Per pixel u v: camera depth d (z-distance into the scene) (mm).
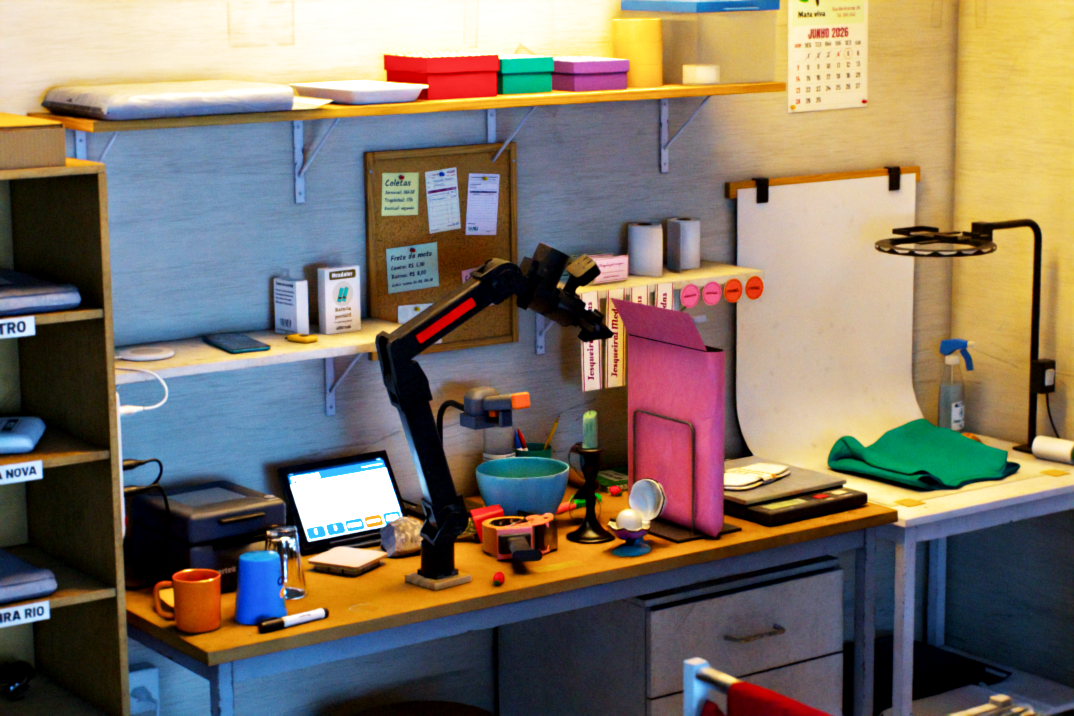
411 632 3985
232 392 4389
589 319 4104
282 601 3880
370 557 4196
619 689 4449
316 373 4492
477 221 4650
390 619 3914
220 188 4310
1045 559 5343
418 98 4312
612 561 4232
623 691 4438
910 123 5329
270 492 4471
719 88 4619
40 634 4172
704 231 5015
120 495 3848
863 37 5202
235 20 4277
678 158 4942
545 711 4669
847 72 5189
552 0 4689
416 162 4546
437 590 4054
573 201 4795
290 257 4420
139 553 4142
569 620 4561
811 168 5170
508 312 4730
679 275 4782
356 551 4238
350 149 4462
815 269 5193
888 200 5295
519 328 4762
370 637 3936
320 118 4093
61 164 3705
